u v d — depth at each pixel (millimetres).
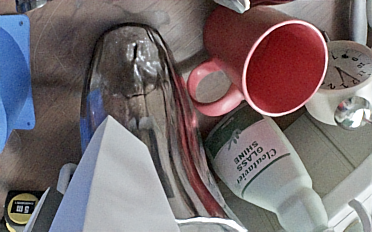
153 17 228
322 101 224
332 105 218
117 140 67
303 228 179
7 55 172
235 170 258
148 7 221
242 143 267
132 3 215
